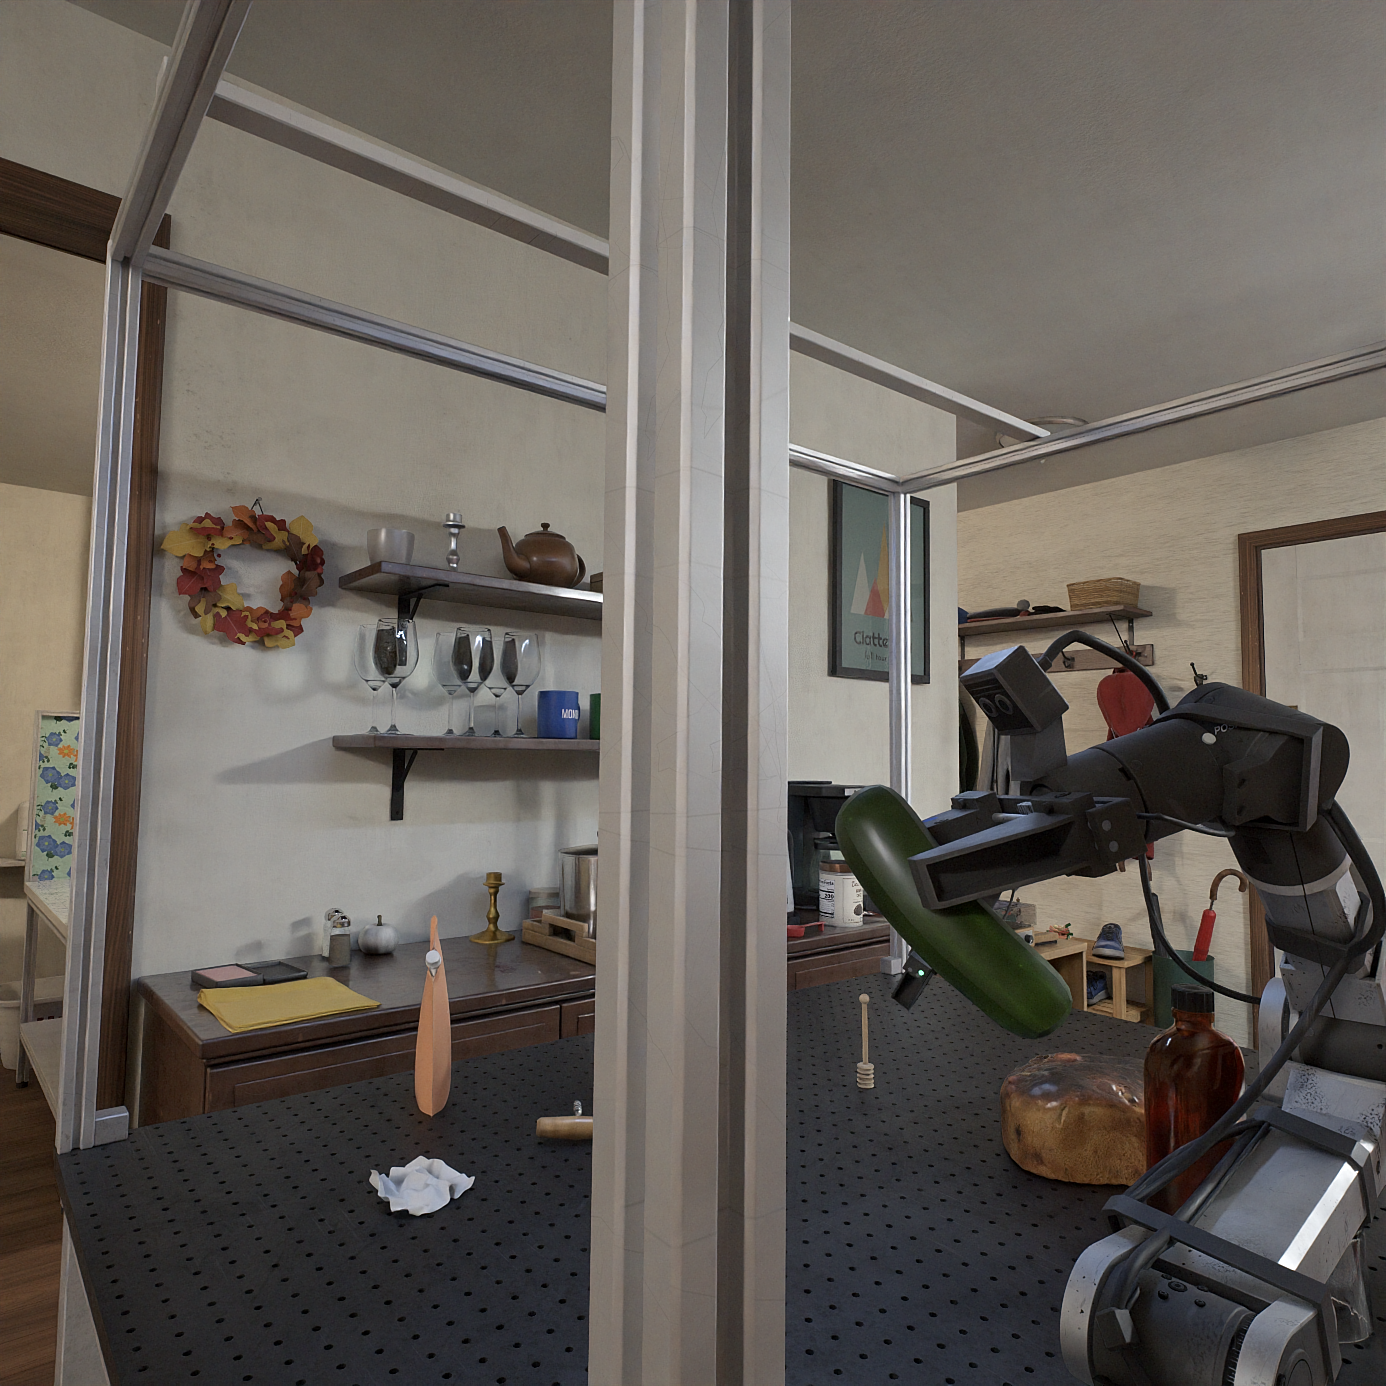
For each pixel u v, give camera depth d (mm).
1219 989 858
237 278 1057
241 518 1623
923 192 2002
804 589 2584
